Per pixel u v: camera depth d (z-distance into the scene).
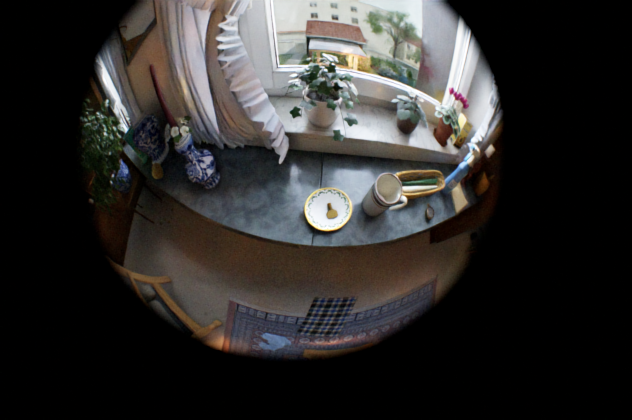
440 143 0.323
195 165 0.321
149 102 0.409
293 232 0.300
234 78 0.252
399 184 0.256
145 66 0.239
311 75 0.327
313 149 0.461
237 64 0.239
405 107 0.317
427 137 0.363
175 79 0.264
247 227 0.310
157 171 0.372
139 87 0.325
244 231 0.302
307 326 0.253
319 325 0.248
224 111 0.309
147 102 0.410
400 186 0.251
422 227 0.217
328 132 0.403
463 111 0.228
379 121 0.429
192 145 0.298
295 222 0.317
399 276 0.421
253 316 0.332
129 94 0.308
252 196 0.371
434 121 0.413
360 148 0.417
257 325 0.249
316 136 0.406
